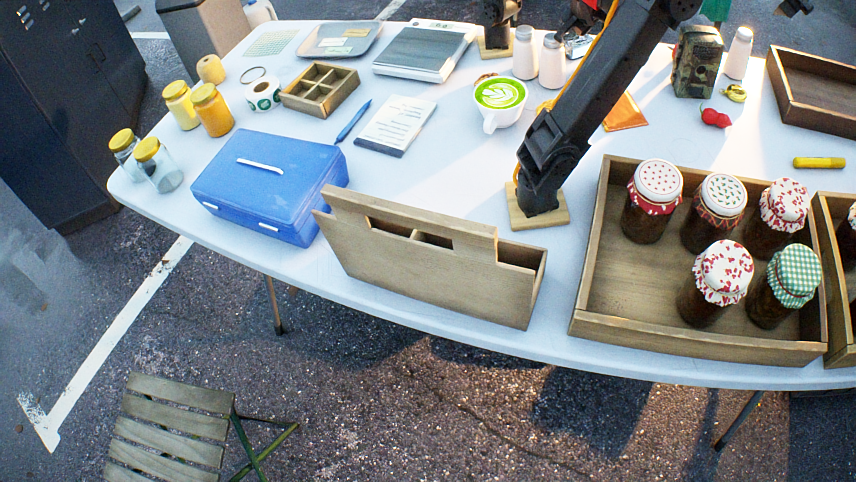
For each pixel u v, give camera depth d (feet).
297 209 2.046
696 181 1.799
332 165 2.269
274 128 2.997
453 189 2.296
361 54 3.454
